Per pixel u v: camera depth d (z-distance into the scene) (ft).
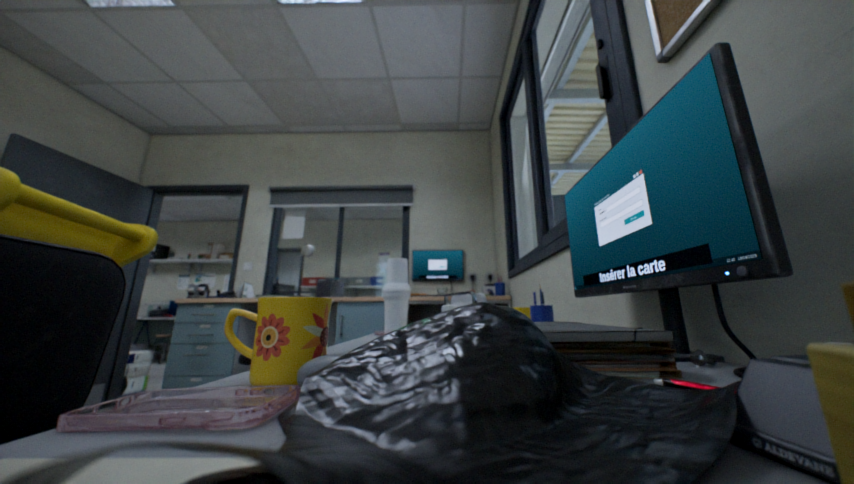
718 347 1.654
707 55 1.230
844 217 1.124
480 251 9.258
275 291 9.335
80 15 6.189
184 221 20.064
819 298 1.202
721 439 0.515
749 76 1.470
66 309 1.887
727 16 1.582
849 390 0.329
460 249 9.280
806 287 1.245
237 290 9.067
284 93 8.436
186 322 6.981
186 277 19.182
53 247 1.831
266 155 10.108
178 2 5.936
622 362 1.209
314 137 10.245
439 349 0.808
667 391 0.858
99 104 8.807
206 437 0.652
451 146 10.105
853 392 0.324
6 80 6.958
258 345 1.097
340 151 10.110
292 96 8.556
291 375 1.073
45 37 6.673
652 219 1.570
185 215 18.905
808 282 1.238
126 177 9.541
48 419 1.877
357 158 10.042
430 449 0.560
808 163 1.234
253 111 9.184
